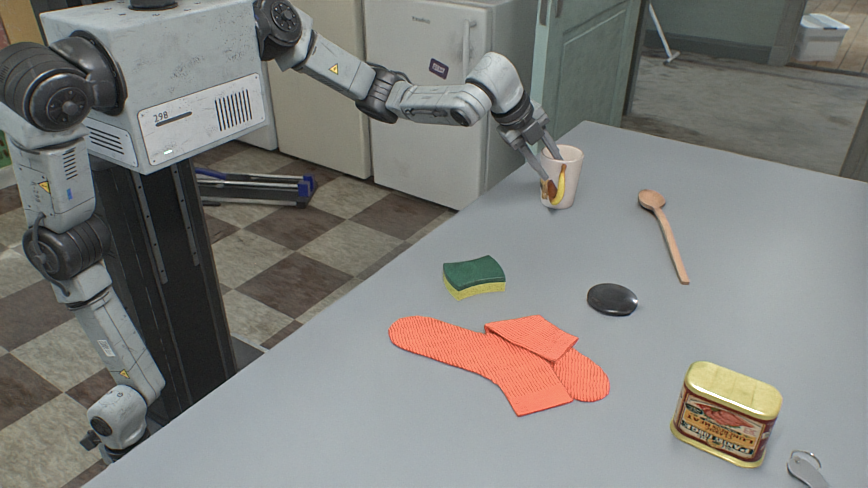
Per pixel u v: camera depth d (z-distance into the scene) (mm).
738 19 4602
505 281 994
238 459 728
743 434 704
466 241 1131
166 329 1290
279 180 2900
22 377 1876
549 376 831
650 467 722
